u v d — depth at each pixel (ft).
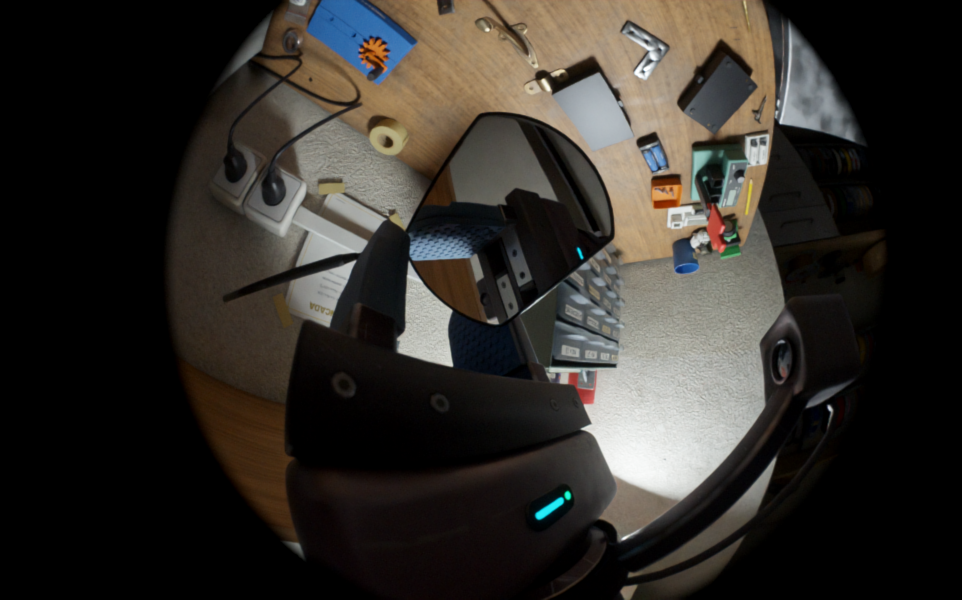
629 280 2.286
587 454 0.185
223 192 0.306
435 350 1.373
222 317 0.353
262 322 0.553
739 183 0.841
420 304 1.340
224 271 0.387
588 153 1.127
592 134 0.921
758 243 1.489
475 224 0.253
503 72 0.739
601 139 0.937
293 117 0.627
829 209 1.214
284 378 0.589
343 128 0.925
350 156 0.990
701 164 0.918
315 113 0.745
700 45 0.400
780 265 1.953
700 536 0.625
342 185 0.955
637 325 2.066
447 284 0.304
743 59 0.341
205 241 0.275
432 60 0.662
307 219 0.767
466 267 0.283
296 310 0.715
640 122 0.867
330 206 0.901
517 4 0.434
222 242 0.374
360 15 0.321
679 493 1.078
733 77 0.413
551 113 0.926
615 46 0.550
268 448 0.224
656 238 1.782
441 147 1.179
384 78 0.686
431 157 1.256
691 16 0.299
